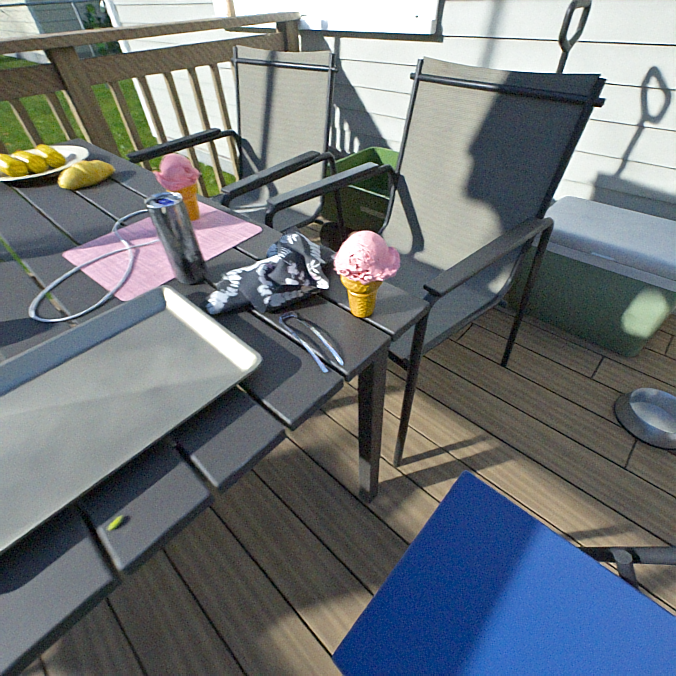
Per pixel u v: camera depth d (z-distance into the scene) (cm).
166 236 53.3
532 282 106.5
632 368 136.4
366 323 51.6
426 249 121.6
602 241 125.2
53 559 31.4
